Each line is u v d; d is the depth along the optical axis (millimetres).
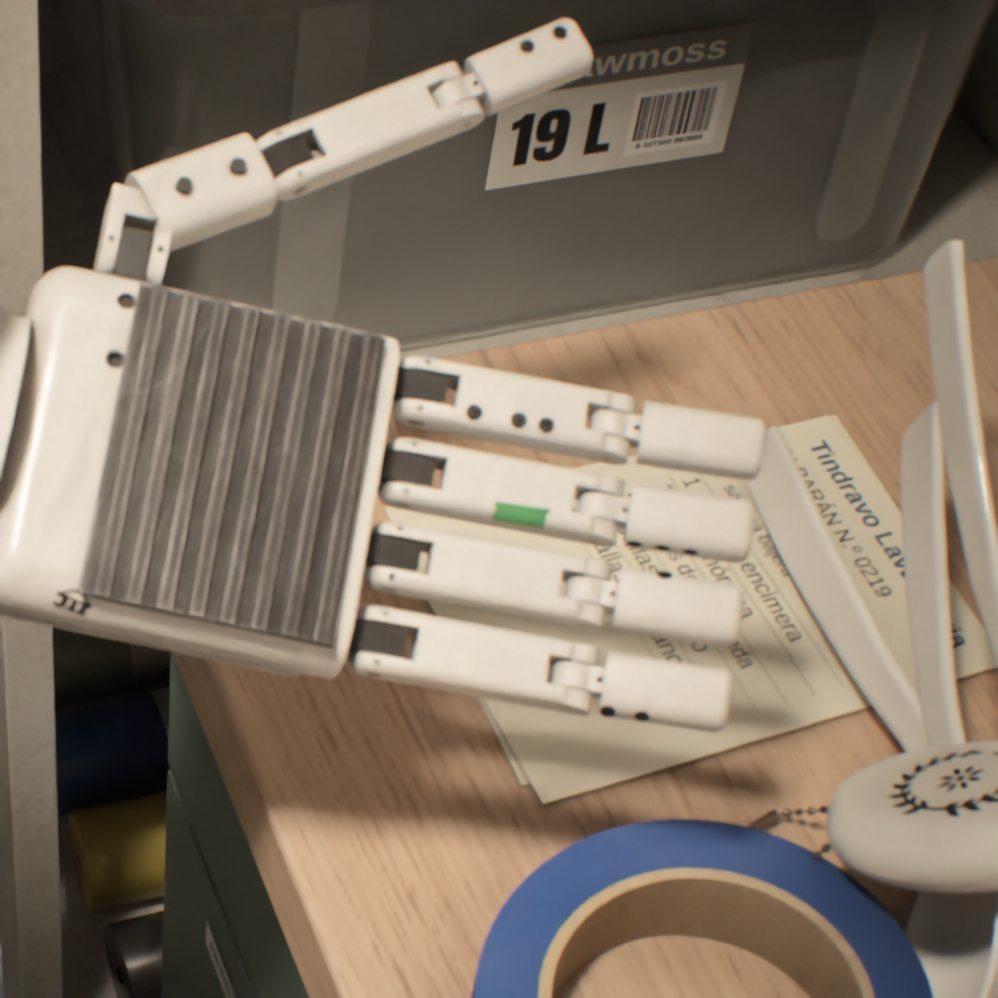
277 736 657
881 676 643
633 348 758
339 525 551
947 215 1041
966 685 668
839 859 629
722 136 924
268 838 645
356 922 618
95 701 1315
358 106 582
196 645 556
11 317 552
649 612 557
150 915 1171
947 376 627
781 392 746
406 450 567
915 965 577
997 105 1062
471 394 568
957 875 551
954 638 677
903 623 681
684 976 606
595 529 564
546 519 563
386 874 627
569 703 556
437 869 628
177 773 847
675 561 697
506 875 627
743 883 594
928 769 582
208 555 546
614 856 600
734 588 555
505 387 569
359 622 560
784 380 749
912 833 562
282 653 554
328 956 612
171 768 856
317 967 622
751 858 599
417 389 570
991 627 611
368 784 646
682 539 560
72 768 1230
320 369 557
